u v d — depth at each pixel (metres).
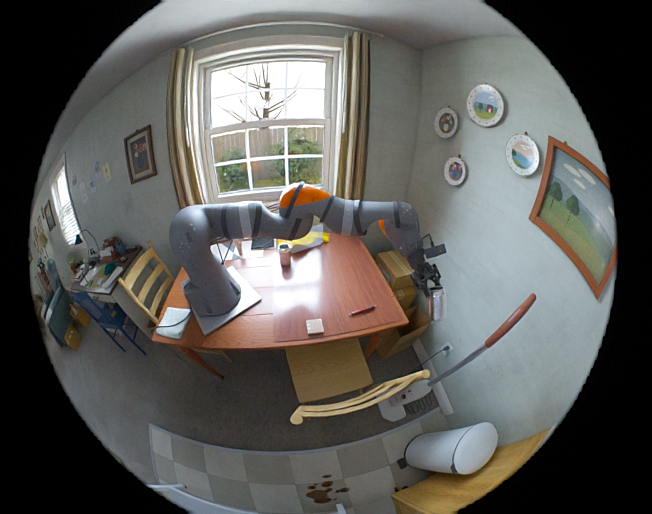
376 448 0.640
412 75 0.754
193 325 0.631
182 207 0.890
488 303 0.641
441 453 0.315
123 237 0.980
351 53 0.613
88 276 0.640
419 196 1.172
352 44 0.555
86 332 0.657
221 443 0.576
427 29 0.331
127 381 0.620
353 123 0.832
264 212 0.616
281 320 0.711
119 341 0.892
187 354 0.692
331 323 0.710
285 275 0.929
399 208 0.574
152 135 0.671
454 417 0.643
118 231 0.931
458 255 0.868
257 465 0.498
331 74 0.811
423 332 1.187
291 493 0.331
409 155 1.134
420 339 1.217
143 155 0.715
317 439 0.723
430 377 1.006
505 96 0.292
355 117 0.808
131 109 0.464
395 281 1.138
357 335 0.667
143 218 0.972
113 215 0.836
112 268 0.780
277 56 0.672
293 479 0.442
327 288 0.868
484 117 0.471
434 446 0.403
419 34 0.415
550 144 0.178
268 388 1.011
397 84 0.804
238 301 0.750
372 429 0.768
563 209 0.207
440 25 0.240
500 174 0.510
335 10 0.341
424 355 1.127
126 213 0.887
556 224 0.255
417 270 0.556
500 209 0.554
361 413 0.878
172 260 1.256
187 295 0.589
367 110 0.853
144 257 0.792
